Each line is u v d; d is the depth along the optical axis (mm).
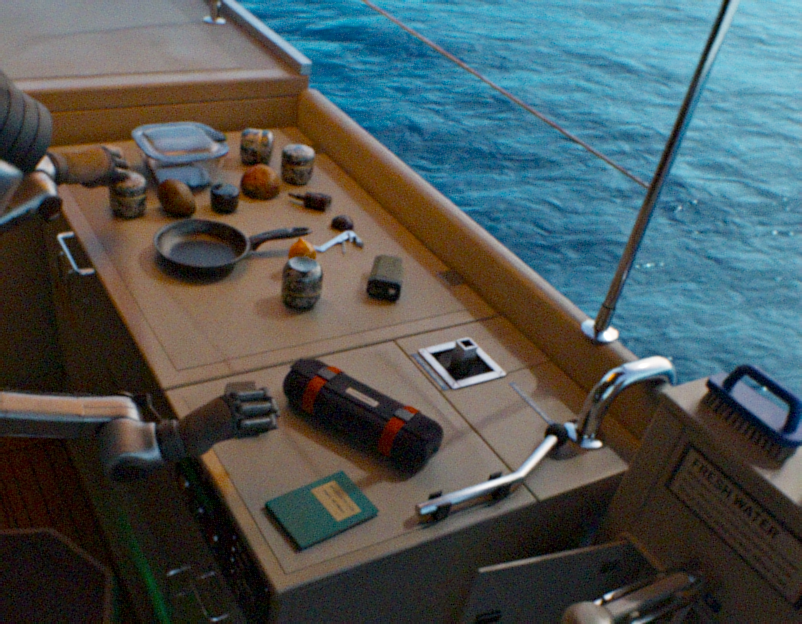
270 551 1207
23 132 992
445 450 1419
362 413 1371
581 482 1405
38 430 1203
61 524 2403
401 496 1323
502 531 1375
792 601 1129
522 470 1360
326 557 1210
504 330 1727
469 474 1382
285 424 1417
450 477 1371
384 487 1334
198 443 1213
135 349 1604
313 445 1387
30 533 2042
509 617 1430
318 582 1189
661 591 1186
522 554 1472
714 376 1214
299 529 1229
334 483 1309
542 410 1538
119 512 2262
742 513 1167
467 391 1554
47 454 2604
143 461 1203
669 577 1209
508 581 1344
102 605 1913
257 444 1371
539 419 1519
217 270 1719
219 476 1307
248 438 1379
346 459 1371
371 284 1734
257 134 2111
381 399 1399
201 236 1836
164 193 1864
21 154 1005
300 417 1436
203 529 1459
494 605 1383
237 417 1199
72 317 2158
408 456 1342
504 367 1628
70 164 1615
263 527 1238
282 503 1263
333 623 1299
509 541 1412
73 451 2627
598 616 1134
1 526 2370
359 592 1275
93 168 1635
